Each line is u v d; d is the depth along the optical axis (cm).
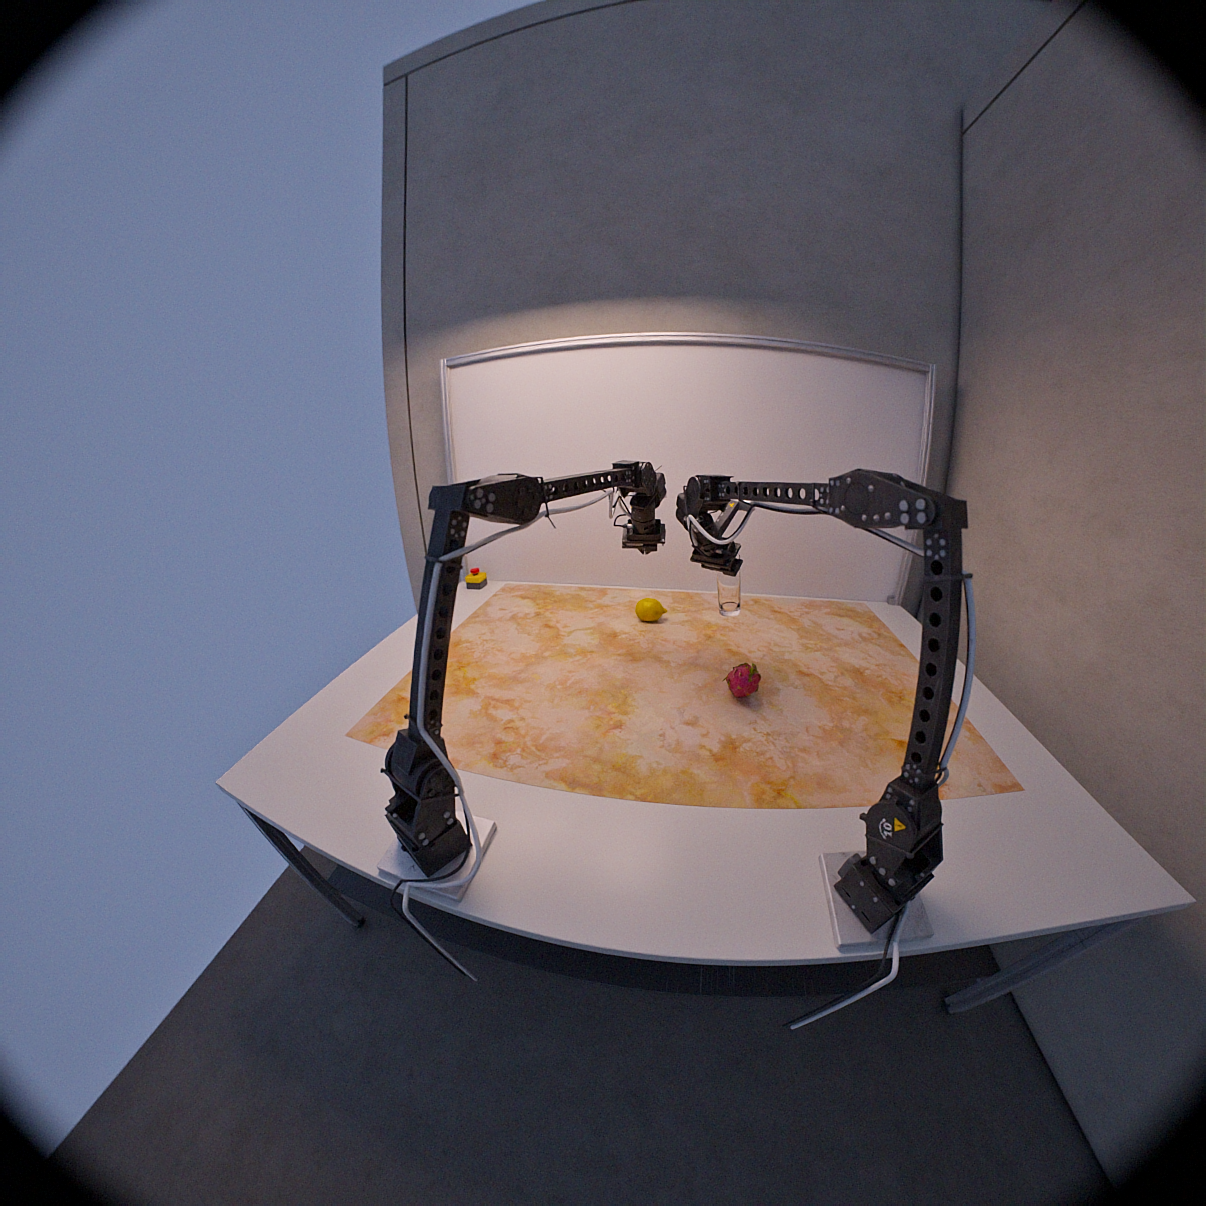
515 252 112.6
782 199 86.4
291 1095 39.3
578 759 70.1
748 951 34.9
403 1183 30.4
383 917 89.2
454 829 46.7
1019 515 77.7
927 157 64.5
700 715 80.7
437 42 68.8
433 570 42.8
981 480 94.1
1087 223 36.0
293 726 73.6
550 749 72.7
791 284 101.1
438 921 74.6
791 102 67.3
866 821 36.6
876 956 30.9
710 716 80.1
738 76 66.1
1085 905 24.9
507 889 45.1
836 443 114.3
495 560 159.8
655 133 82.4
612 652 106.8
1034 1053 35.4
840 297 98.6
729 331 114.2
